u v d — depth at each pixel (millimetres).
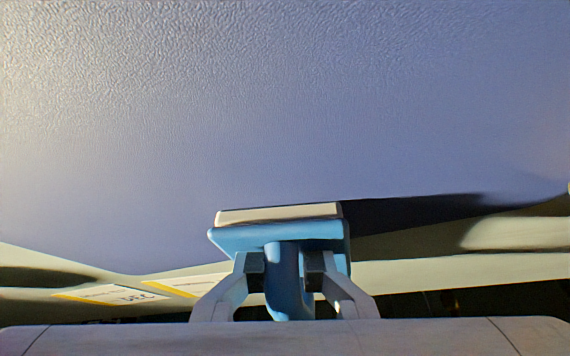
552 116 93
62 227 161
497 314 1739
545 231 175
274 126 96
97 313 407
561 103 88
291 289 120
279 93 85
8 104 88
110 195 133
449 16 67
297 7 65
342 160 111
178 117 93
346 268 170
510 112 91
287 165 114
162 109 90
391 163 113
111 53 74
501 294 1801
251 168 116
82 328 90
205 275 248
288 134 99
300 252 147
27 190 129
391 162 113
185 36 70
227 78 80
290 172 118
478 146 105
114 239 176
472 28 69
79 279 261
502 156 110
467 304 1833
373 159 111
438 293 1941
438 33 70
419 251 204
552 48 73
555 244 193
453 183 125
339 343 85
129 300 331
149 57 75
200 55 75
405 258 216
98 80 81
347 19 67
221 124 95
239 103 88
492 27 69
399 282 273
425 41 72
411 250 202
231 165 114
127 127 96
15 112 91
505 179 123
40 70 78
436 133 99
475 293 1858
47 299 330
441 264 228
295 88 83
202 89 83
